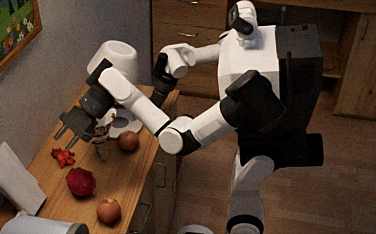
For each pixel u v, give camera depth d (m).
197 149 1.371
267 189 2.858
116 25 2.527
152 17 3.180
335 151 3.145
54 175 1.703
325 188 2.877
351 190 2.870
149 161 1.773
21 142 1.668
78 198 1.620
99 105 1.413
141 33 3.049
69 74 2.001
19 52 1.521
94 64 1.705
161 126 1.399
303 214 2.712
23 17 1.533
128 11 2.704
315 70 1.329
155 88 1.848
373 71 3.103
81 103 1.420
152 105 1.421
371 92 3.199
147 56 3.290
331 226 2.649
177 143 1.350
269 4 3.599
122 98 1.387
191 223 2.640
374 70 3.097
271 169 1.589
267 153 1.580
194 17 3.120
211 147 3.144
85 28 2.105
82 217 1.556
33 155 1.774
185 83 3.453
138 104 1.408
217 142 3.186
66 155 1.734
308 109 1.413
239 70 1.327
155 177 1.923
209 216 2.683
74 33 1.993
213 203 2.760
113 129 1.888
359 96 3.236
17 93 1.593
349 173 2.985
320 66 1.320
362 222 2.677
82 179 1.575
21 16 1.520
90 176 1.598
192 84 3.446
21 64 1.592
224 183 2.888
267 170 1.593
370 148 3.178
